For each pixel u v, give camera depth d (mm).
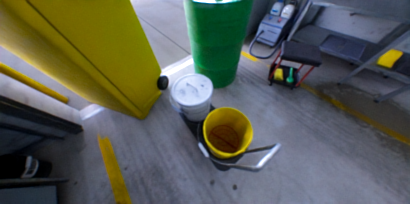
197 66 1295
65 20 543
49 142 1096
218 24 842
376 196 831
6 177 741
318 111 1239
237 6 772
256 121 1189
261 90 1426
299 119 1191
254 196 847
